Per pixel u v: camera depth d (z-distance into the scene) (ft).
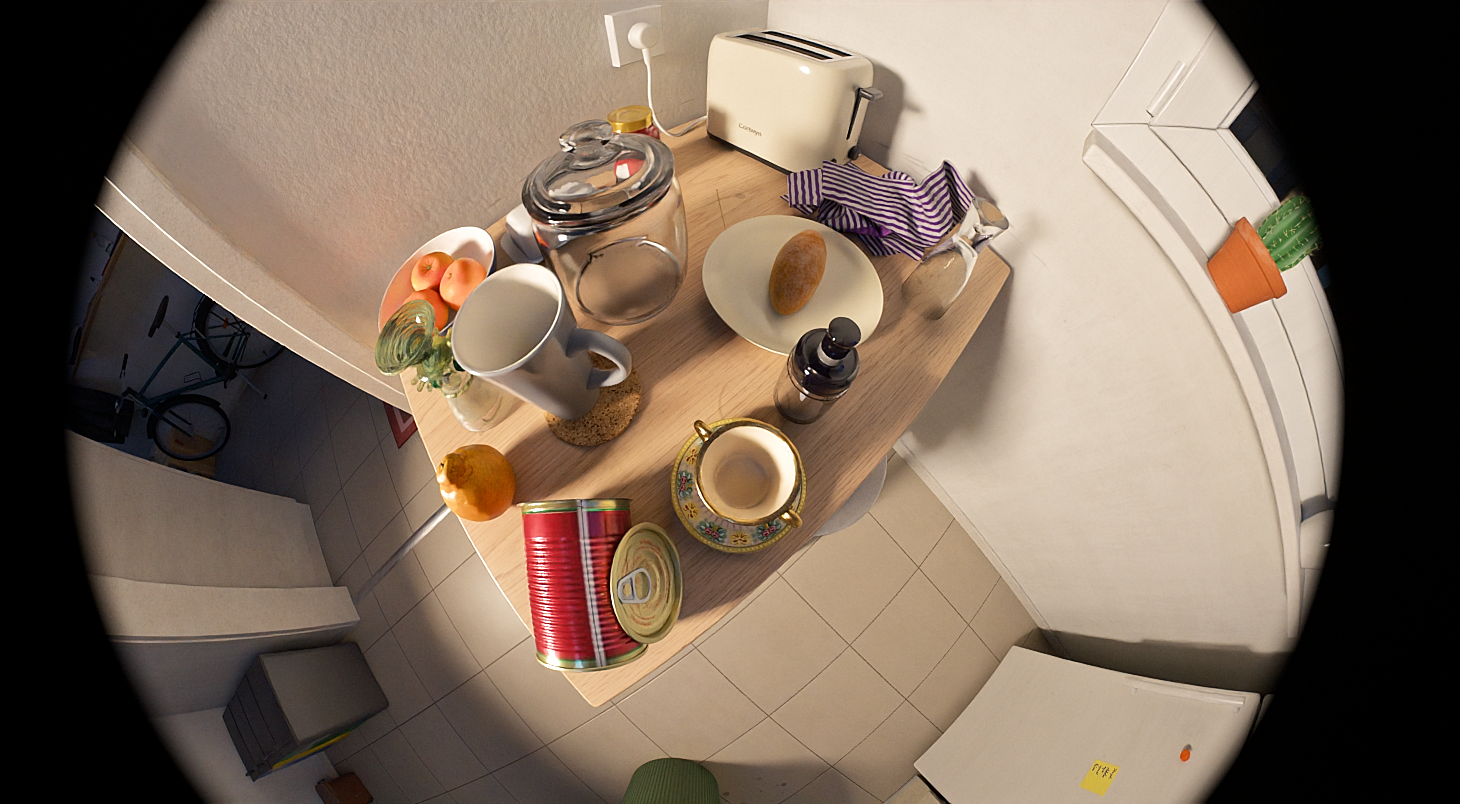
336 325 1.047
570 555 0.659
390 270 1.152
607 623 0.635
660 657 0.815
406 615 2.793
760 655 2.798
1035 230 1.105
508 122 1.068
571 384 0.814
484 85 0.858
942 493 3.131
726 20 1.180
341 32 0.305
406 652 2.623
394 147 0.789
